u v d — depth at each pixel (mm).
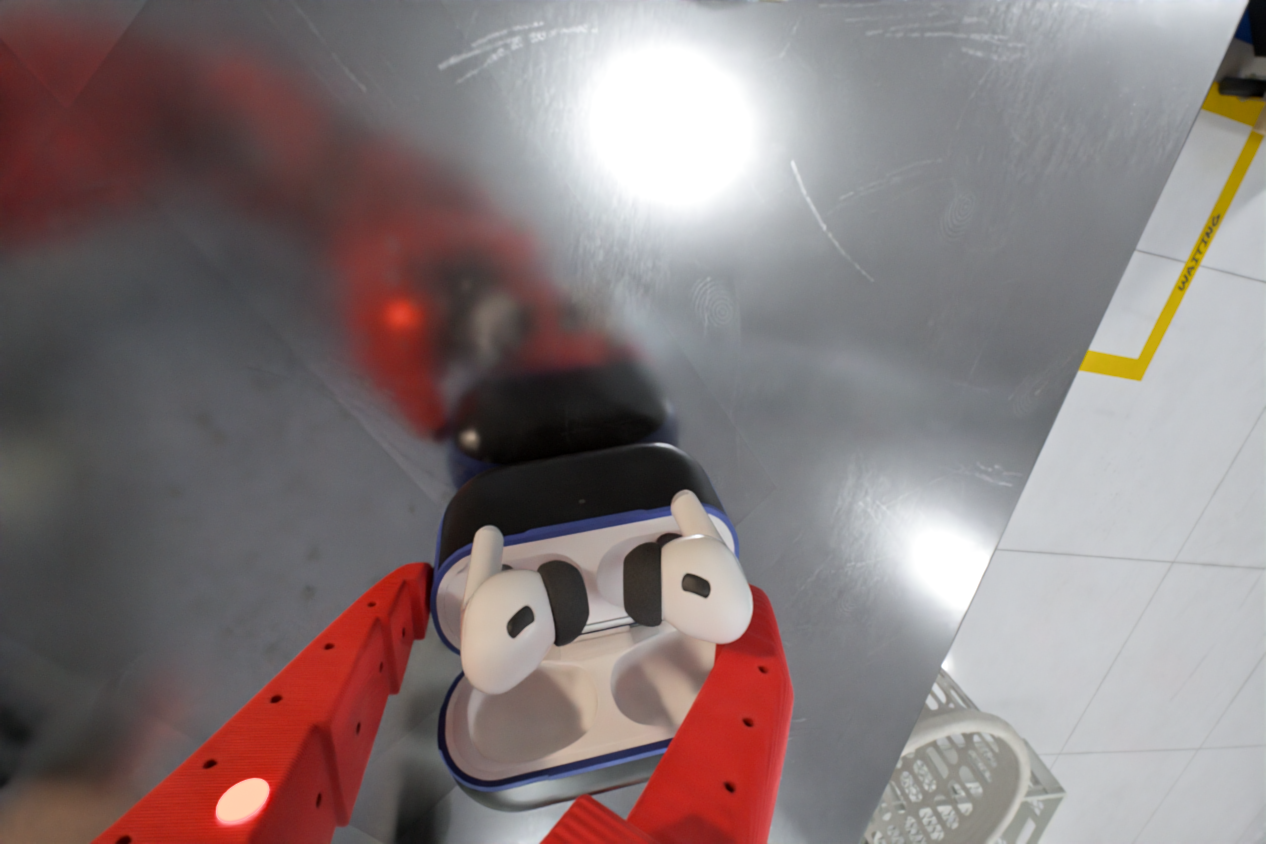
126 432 122
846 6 119
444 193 117
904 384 156
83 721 146
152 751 153
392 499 140
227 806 69
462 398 134
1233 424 1450
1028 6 125
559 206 122
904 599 187
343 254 118
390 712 164
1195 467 1482
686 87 118
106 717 147
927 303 148
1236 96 1116
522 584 86
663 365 140
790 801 215
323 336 123
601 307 132
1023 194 142
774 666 92
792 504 163
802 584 175
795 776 210
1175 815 2167
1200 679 1854
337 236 116
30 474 122
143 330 116
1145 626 1694
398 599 104
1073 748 1863
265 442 129
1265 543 1656
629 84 116
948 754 1708
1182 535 1573
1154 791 2068
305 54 104
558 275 128
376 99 109
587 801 60
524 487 125
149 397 121
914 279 145
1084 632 1650
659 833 68
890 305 146
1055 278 152
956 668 1599
